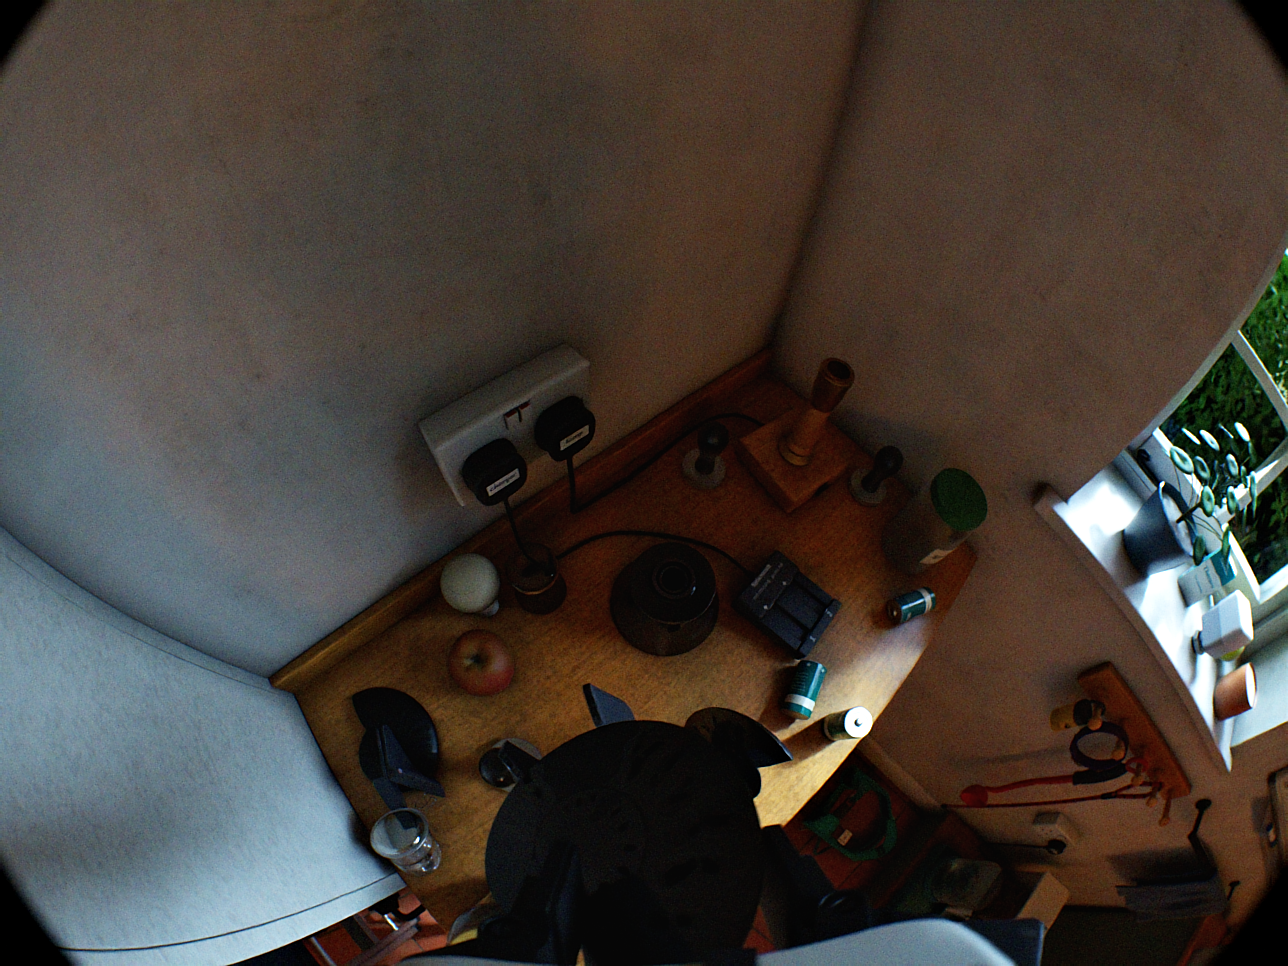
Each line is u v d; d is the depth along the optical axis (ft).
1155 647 1.031
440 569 1.551
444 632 1.562
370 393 0.942
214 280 0.520
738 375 2.195
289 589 1.100
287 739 1.088
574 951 0.250
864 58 1.104
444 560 1.570
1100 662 1.409
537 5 0.551
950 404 1.679
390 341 0.895
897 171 1.316
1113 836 1.368
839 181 1.525
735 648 1.610
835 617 1.689
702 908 0.290
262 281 0.596
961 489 1.528
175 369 0.543
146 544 0.640
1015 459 1.522
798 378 2.322
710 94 0.955
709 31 0.791
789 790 1.315
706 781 0.421
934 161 1.182
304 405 0.825
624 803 0.440
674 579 1.752
